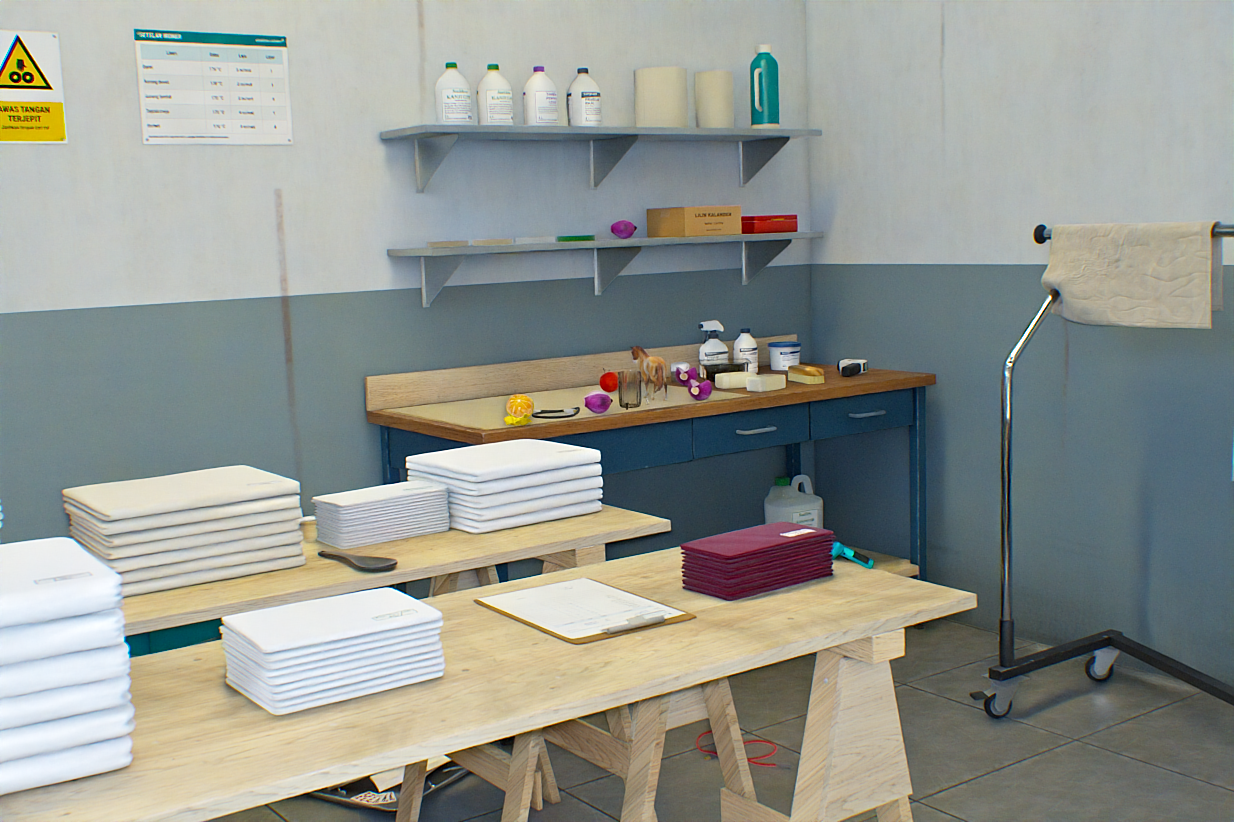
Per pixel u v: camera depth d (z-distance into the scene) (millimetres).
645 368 4156
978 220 4528
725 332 4966
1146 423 4108
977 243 4541
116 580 1615
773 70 4746
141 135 3736
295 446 4064
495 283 4405
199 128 3821
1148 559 4151
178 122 3787
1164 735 3687
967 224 4566
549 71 4453
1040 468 4432
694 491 4945
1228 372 3883
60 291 3651
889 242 4849
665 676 1908
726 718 2620
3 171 3546
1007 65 4373
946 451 4739
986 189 4489
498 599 2318
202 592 2450
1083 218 4209
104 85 3670
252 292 3950
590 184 4580
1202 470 3979
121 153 3710
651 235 4648
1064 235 3780
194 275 3851
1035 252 4362
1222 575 3963
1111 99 4090
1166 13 3921
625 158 4652
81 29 3626
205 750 1693
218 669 2009
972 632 4650
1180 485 4040
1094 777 3432
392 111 4151
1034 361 4408
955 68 4538
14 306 3589
